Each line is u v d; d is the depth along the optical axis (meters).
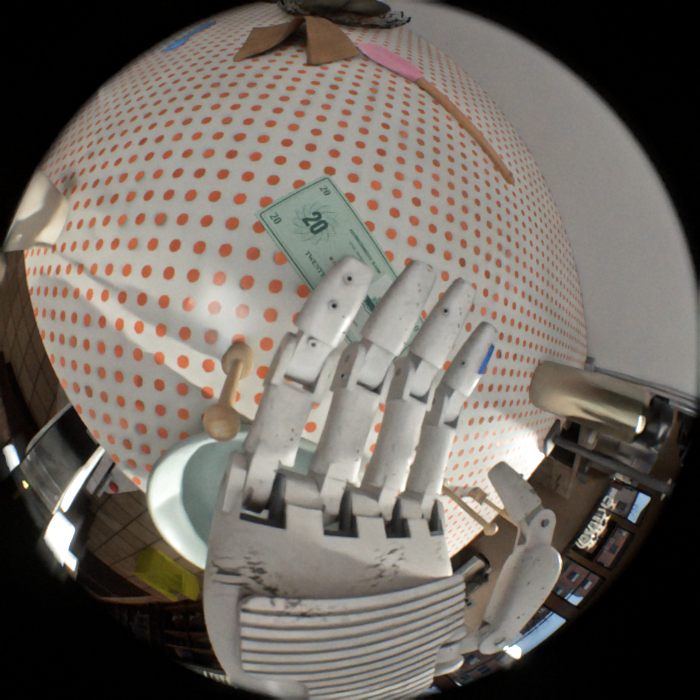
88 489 0.346
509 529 1.029
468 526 0.316
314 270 0.175
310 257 0.172
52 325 0.096
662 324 0.145
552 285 0.292
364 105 0.161
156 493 0.099
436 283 0.211
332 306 0.063
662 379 0.162
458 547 0.327
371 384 0.078
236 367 0.125
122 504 0.759
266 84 0.125
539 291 0.277
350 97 0.154
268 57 0.111
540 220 0.268
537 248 0.267
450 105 0.178
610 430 0.154
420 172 0.191
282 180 0.156
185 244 0.141
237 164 0.141
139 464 0.145
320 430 0.196
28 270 0.062
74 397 0.114
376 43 0.137
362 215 0.180
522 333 0.269
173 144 0.115
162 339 0.146
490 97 0.212
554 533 0.757
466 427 0.254
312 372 0.067
